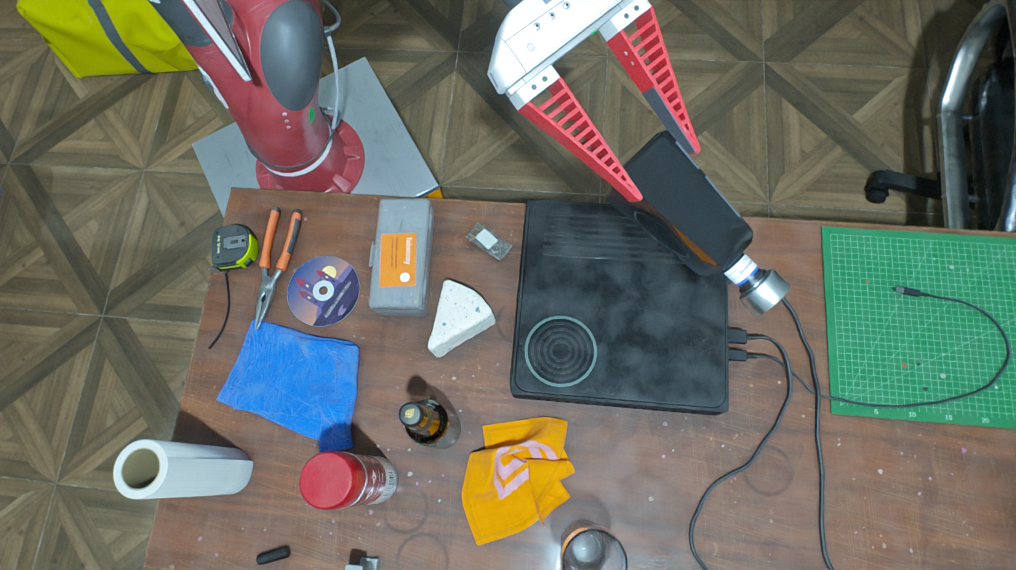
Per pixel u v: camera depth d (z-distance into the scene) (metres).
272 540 0.908
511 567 0.873
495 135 1.913
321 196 1.066
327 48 2.057
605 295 0.922
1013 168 1.113
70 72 2.111
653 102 0.534
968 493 0.855
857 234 0.972
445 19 2.054
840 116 1.844
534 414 0.932
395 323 0.990
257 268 1.036
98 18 1.823
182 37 0.794
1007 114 1.288
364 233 1.040
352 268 1.021
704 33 1.963
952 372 0.901
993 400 0.885
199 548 0.912
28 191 1.985
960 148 1.356
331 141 1.109
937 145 1.795
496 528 0.887
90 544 1.648
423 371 0.964
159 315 1.825
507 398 0.942
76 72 2.066
